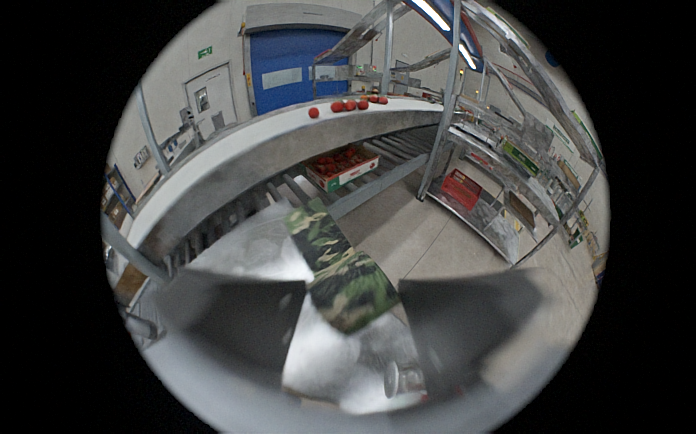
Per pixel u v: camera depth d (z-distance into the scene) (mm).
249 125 606
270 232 307
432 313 54
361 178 952
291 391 105
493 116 586
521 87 2485
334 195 822
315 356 163
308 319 204
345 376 142
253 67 1418
